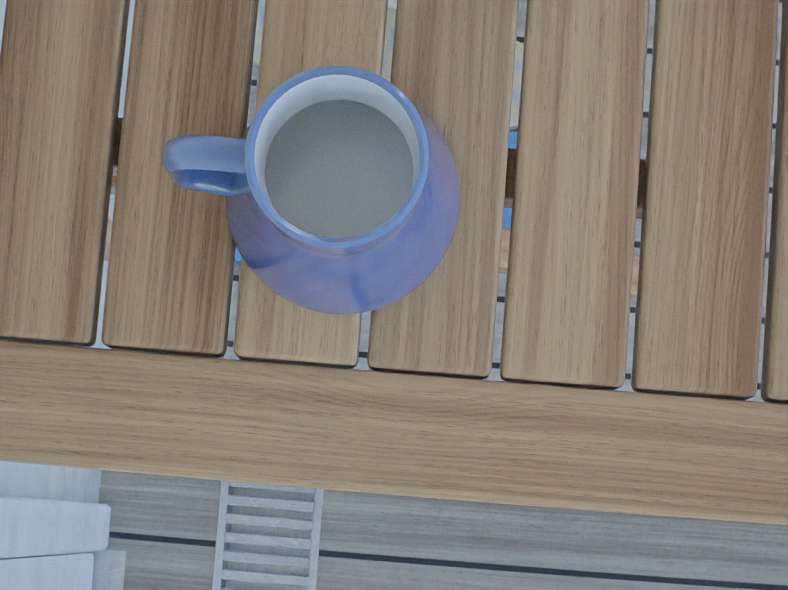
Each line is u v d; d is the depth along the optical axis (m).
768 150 0.880
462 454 0.865
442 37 0.884
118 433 0.865
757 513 0.862
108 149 0.881
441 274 0.873
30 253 0.874
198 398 0.867
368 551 1.635
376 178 0.871
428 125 0.854
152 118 0.880
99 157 0.878
